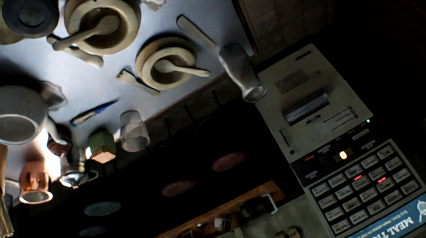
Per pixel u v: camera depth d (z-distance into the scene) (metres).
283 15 1.762
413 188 1.294
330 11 1.879
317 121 1.695
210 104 2.314
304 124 1.723
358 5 1.642
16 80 0.441
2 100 0.400
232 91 2.274
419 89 1.476
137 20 0.412
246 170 2.155
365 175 1.435
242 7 1.593
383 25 1.499
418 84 1.461
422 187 1.282
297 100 1.812
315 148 1.631
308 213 1.829
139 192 2.482
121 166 2.609
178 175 2.389
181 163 2.427
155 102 0.644
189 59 0.523
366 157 1.476
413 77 1.477
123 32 0.428
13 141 0.465
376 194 1.368
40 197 0.648
